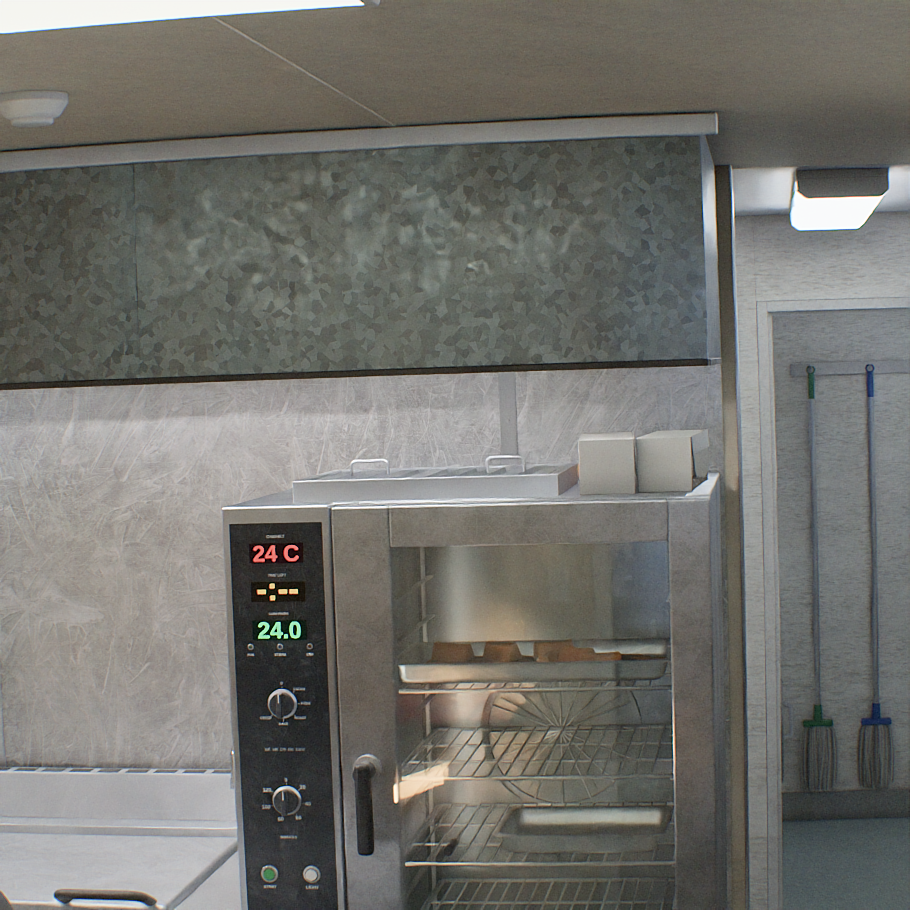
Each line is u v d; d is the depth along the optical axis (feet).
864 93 10.896
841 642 28.609
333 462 15.421
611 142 11.773
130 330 12.212
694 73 10.018
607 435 13.422
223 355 12.150
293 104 10.734
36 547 15.784
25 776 15.542
